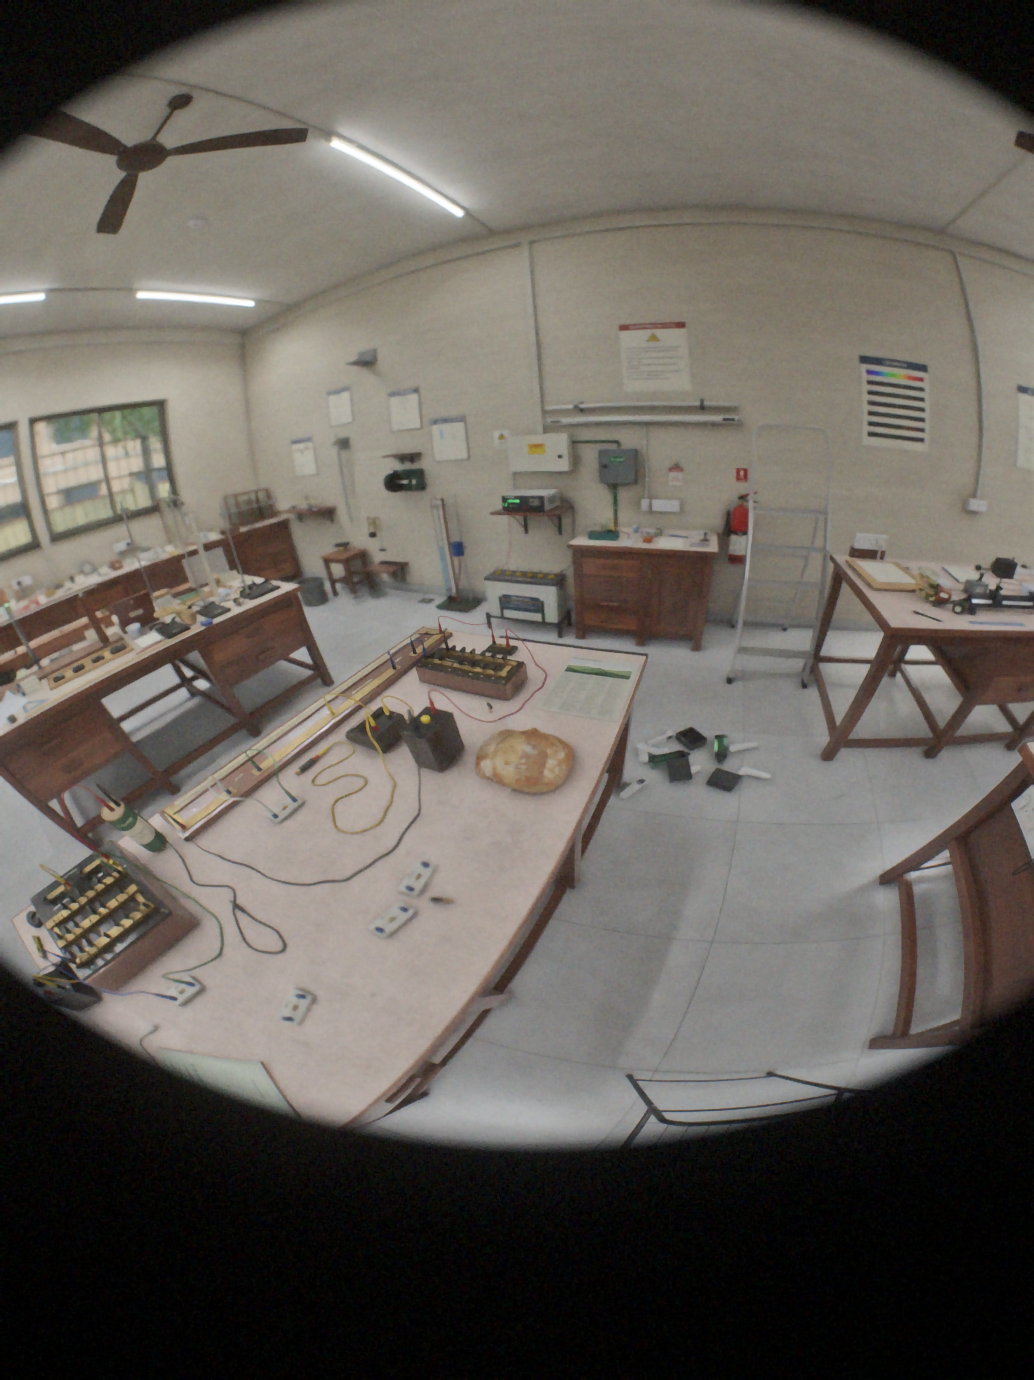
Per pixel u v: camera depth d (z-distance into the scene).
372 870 0.486
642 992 0.466
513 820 0.630
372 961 0.281
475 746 0.853
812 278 1.637
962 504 1.830
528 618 2.817
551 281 2.224
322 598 3.457
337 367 3.076
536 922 0.723
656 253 1.910
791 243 1.555
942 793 0.935
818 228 1.412
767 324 1.908
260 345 3.288
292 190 1.090
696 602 2.343
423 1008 0.196
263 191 1.003
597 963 0.609
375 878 0.468
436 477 3.176
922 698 1.438
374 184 1.247
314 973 0.227
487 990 0.422
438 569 3.548
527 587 2.715
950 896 0.429
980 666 1.047
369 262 2.373
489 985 0.523
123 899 0.194
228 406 3.465
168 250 1.205
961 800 0.847
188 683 1.917
